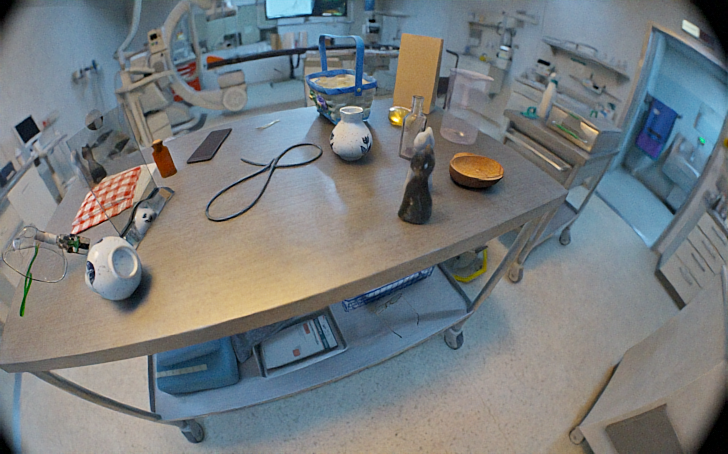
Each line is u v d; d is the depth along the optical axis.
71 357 0.169
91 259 0.193
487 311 1.201
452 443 0.746
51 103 1.163
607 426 0.442
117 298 0.218
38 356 0.141
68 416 0.510
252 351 0.764
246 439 0.741
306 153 0.513
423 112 0.734
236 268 0.299
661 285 1.168
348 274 0.299
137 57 1.996
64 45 1.105
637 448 0.266
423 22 3.765
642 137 2.086
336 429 0.810
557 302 1.205
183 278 0.281
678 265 0.966
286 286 0.284
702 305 0.312
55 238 0.225
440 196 0.416
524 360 0.982
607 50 1.343
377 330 0.845
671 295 1.059
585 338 1.007
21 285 0.207
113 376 0.788
